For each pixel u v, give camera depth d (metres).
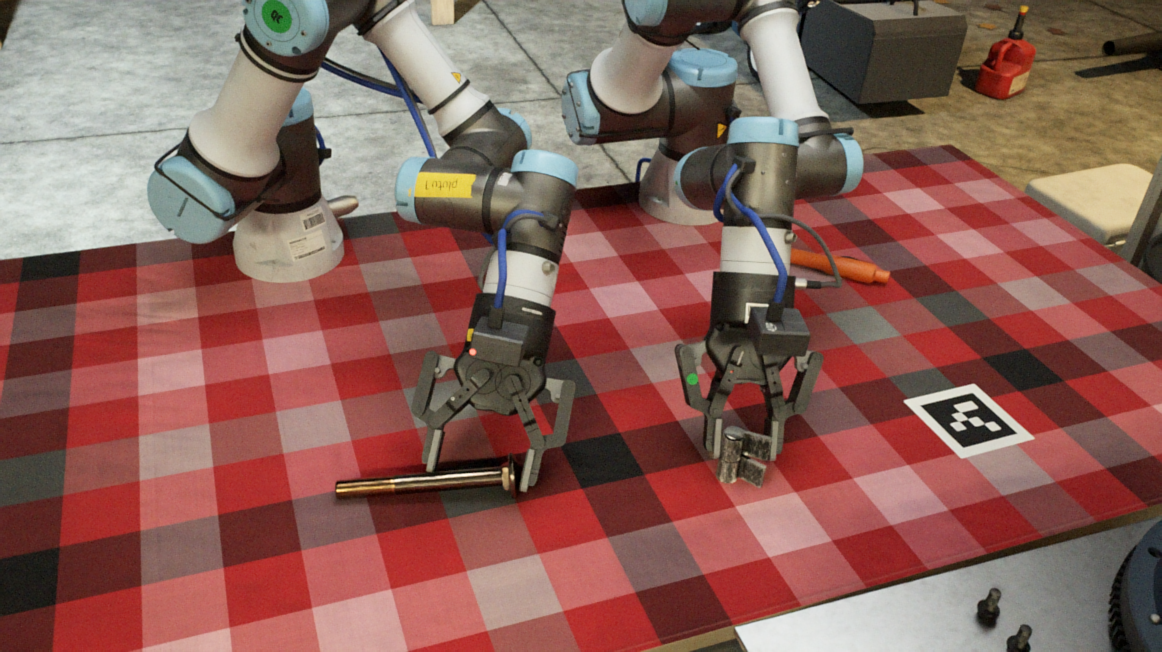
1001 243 1.334
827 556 0.859
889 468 0.955
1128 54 4.317
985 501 0.925
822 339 1.126
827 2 3.507
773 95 1.019
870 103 3.679
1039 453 0.985
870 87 3.398
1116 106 3.796
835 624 0.642
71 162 2.956
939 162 1.535
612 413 1.000
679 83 1.237
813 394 1.043
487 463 0.931
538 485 0.911
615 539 0.862
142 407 0.969
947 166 1.525
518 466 0.884
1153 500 0.938
